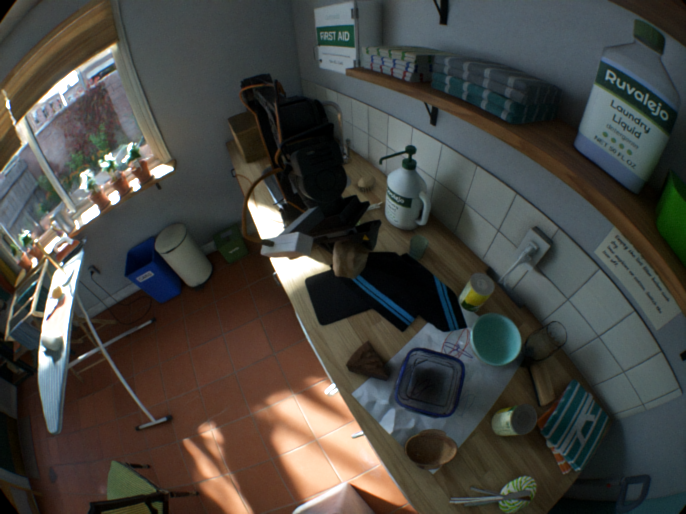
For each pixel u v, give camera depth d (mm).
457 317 685
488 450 444
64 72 493
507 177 589
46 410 390
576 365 529
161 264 1614
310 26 1027
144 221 1542
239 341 1576
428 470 436
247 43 1124
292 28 1176
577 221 441
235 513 845
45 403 409
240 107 1420
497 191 634
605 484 250
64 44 364
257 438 1176
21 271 856
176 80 1057
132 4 522
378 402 557
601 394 435
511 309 684
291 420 1254
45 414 375
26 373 976
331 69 895
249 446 1141
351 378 601
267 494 954
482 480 395
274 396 1346
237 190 1858
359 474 1045
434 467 419
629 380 336
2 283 682
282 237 323
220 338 1589
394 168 1057
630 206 192
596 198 212
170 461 1001
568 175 239
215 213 1883
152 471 920
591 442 339
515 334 576
